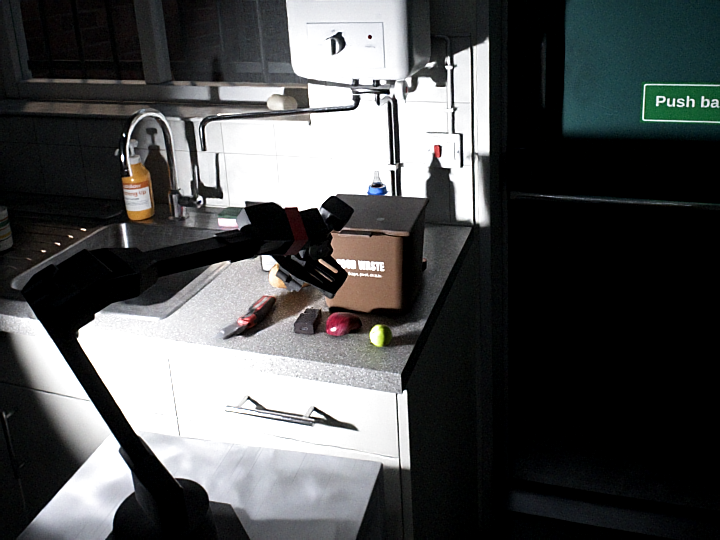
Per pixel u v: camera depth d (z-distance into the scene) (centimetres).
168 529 86.4
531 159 179.3
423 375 124.7
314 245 97.5
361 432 119.6
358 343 119.5
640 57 164.9
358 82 154.5
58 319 75.2
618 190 174.7
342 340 120.6
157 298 174.8
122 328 128.1
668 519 190.7
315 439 123.1
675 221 172.5
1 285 146.6
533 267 186.9
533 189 181.2
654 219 173.9
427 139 163.3
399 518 122.1
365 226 123.7
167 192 191.4
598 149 173.5
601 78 168.8
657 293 178.6
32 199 199.1
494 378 179.7
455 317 150.3
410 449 117.9
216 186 186.0
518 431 201.4
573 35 168.1
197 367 126.9
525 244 185.9
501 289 187.0
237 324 124.9
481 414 180.7
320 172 175.5
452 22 156.1
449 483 150.4
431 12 157.0
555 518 194.2
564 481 201.2
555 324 189.3
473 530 183.0
